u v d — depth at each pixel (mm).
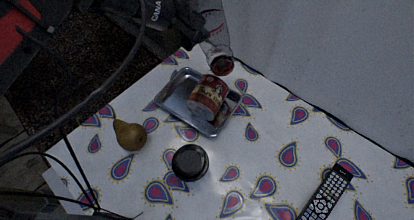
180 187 494
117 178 510
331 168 505
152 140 558
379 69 401
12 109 1533
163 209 471
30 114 1501
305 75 534
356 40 391
